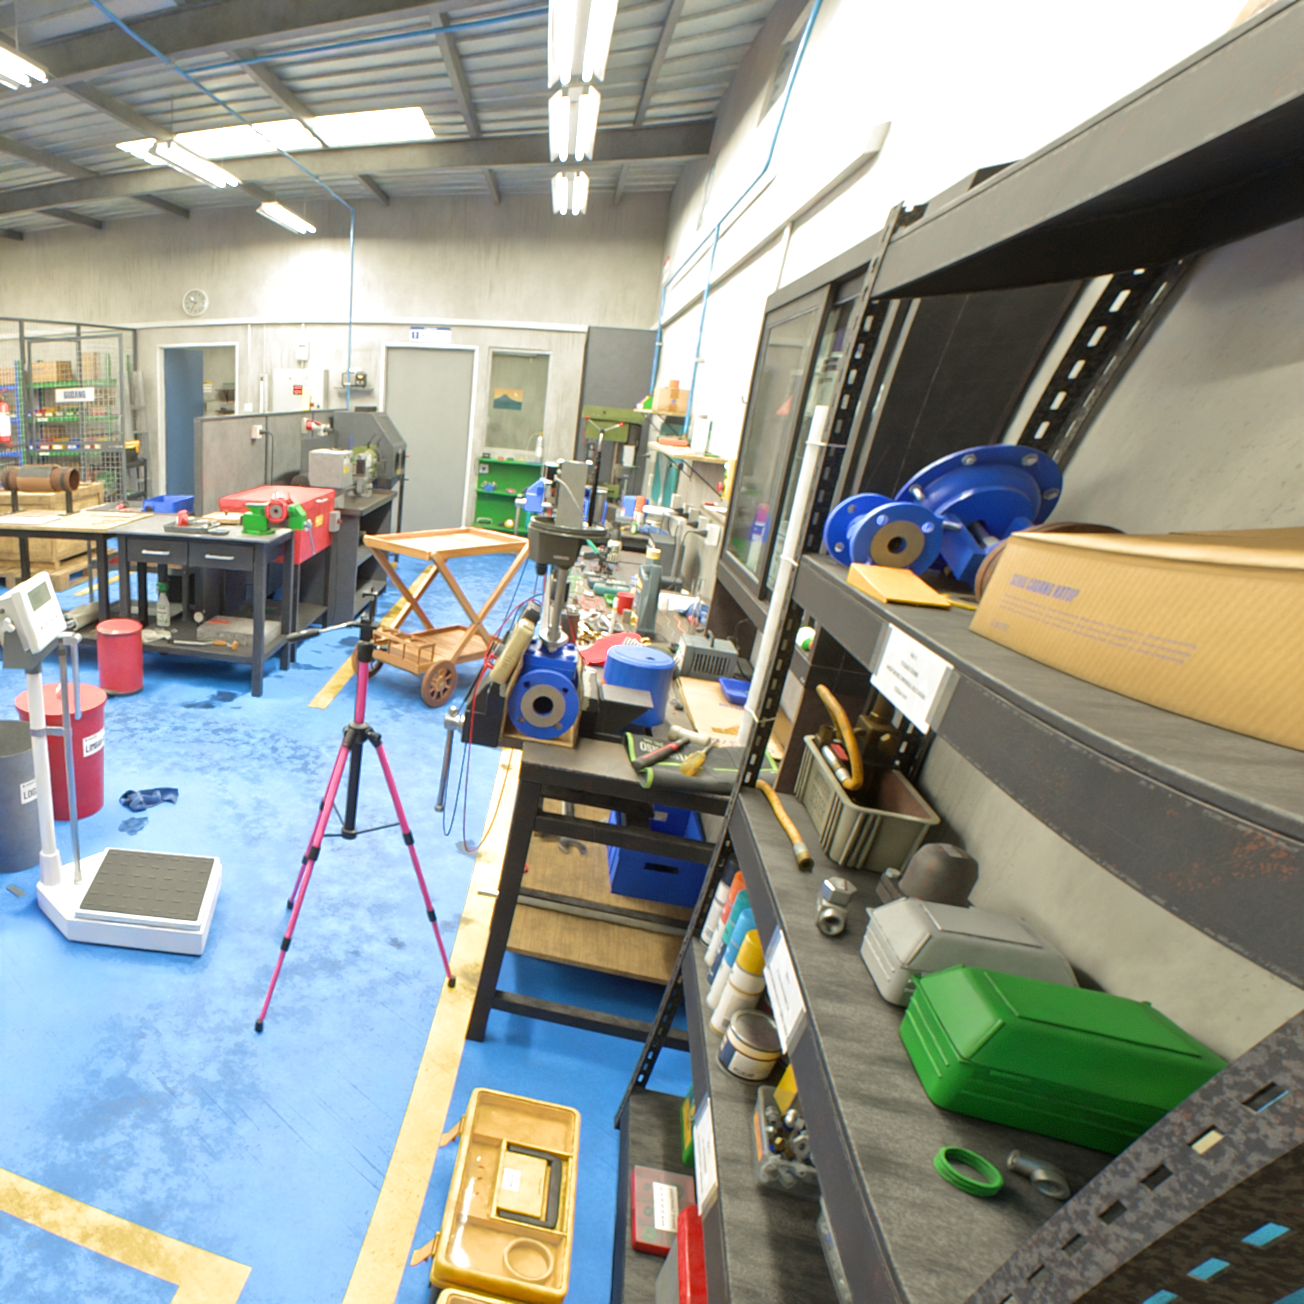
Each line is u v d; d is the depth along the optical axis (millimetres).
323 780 3607
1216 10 1039
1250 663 506
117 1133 1933
